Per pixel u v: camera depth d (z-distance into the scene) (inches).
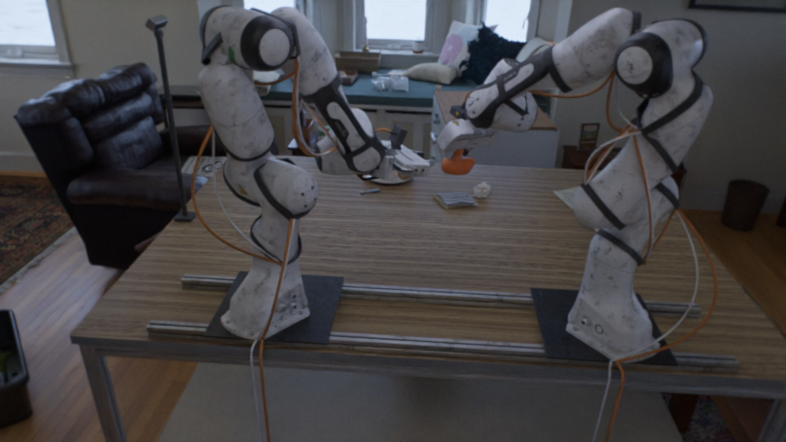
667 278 68.03
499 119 54.52
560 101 154.82
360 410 81.77
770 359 55.32
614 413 52.42
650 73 41.37
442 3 187.74
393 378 87.73
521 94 51.37
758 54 145.12
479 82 173.07
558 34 157.81
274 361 56.62
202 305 61.09
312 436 77.38
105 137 121.41
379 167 59.64
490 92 53.10
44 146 113.45
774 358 55.47
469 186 90.91
